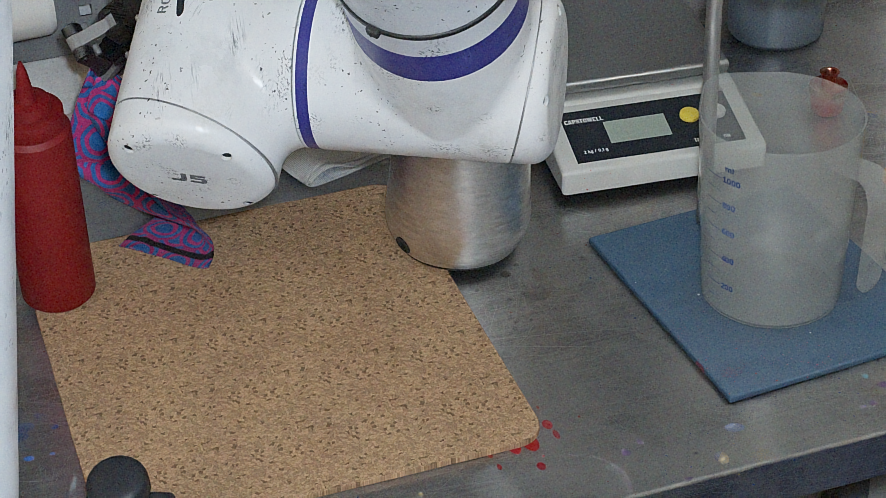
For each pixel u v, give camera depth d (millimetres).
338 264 1517
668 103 1626
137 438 1351
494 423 1352
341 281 1498
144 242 1544
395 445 1336
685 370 1402
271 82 1112
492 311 1468
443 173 1450
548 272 1507
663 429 1348
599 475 1311
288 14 1113
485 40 1024
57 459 1343
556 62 1116
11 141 721
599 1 1736
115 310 1477
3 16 701
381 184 1619
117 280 1509
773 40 1770
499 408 1365
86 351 1435
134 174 1140
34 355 1441
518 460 1326
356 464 1321
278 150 1127
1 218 713
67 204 1417
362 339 1437
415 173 1462
